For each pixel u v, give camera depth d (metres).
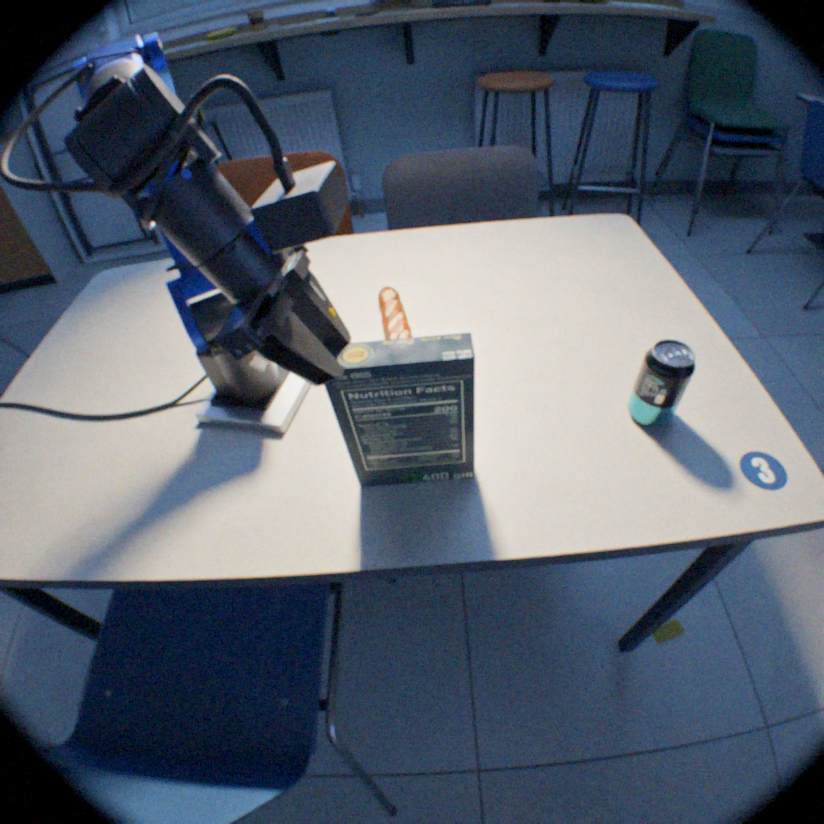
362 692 1.015
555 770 0.878
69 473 0.573
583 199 2.670
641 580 1.142
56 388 0.697
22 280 2.518
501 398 0.607
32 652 1.089
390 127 2.368
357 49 2.071
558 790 0.851
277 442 0.584
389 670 1.045
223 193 0.290
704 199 2.614
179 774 0.510
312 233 0.284
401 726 0.961
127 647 0.691
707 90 2.131
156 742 0.588
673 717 0.921
